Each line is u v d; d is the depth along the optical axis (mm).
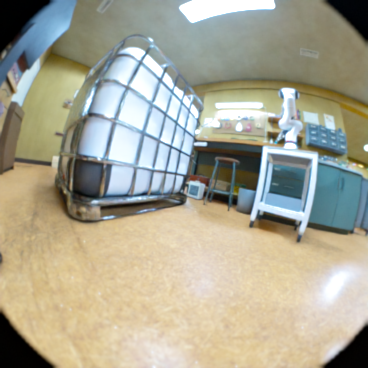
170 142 1035
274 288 286
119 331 111
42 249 196
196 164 2515
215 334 144
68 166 556
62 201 596
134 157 743
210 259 479
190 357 83
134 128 650
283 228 1038
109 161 561
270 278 346
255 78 1877
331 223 878
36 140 1307
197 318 193
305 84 1322
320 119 1287
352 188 711
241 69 1765
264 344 88
